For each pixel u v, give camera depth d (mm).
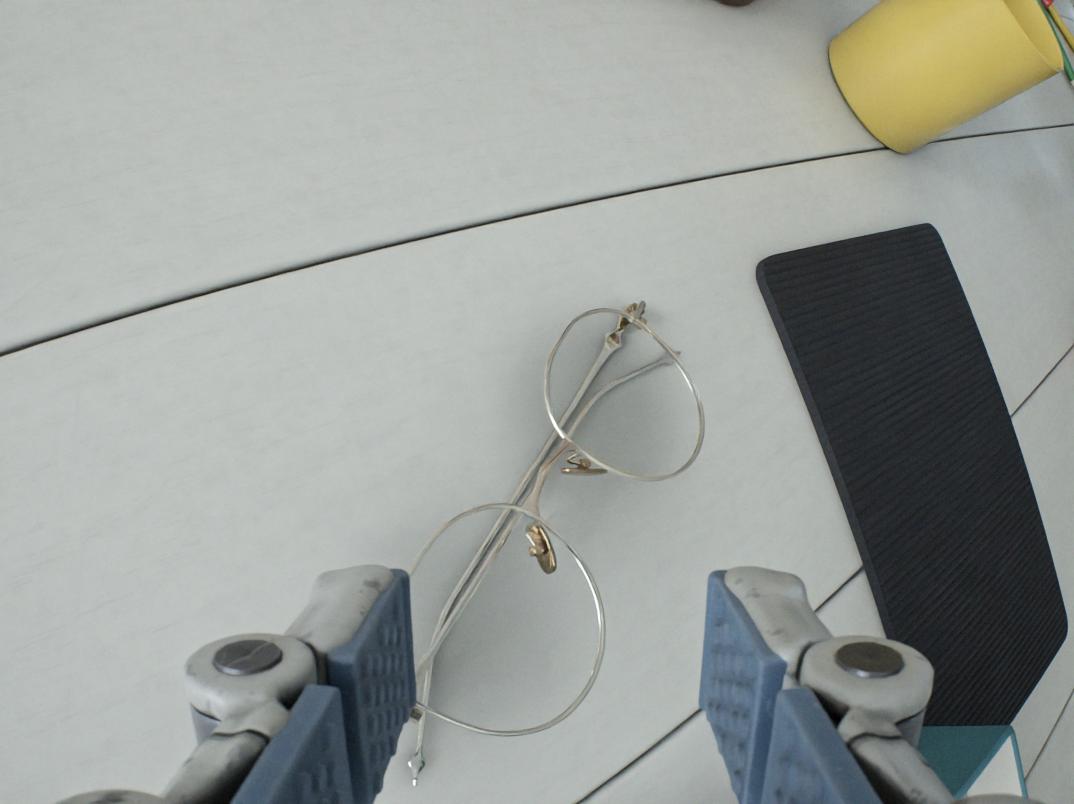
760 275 263
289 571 161
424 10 223
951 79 298
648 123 260
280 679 75
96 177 160
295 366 174
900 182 347
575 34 255
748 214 273
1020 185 449
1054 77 619
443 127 214
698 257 252
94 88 165
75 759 127
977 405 320
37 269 149
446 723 168
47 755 124
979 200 398
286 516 164
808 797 61
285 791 59
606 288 228
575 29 256
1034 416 363
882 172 339
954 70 294
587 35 258
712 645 105
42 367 145
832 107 333
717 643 100
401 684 103
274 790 58
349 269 187
